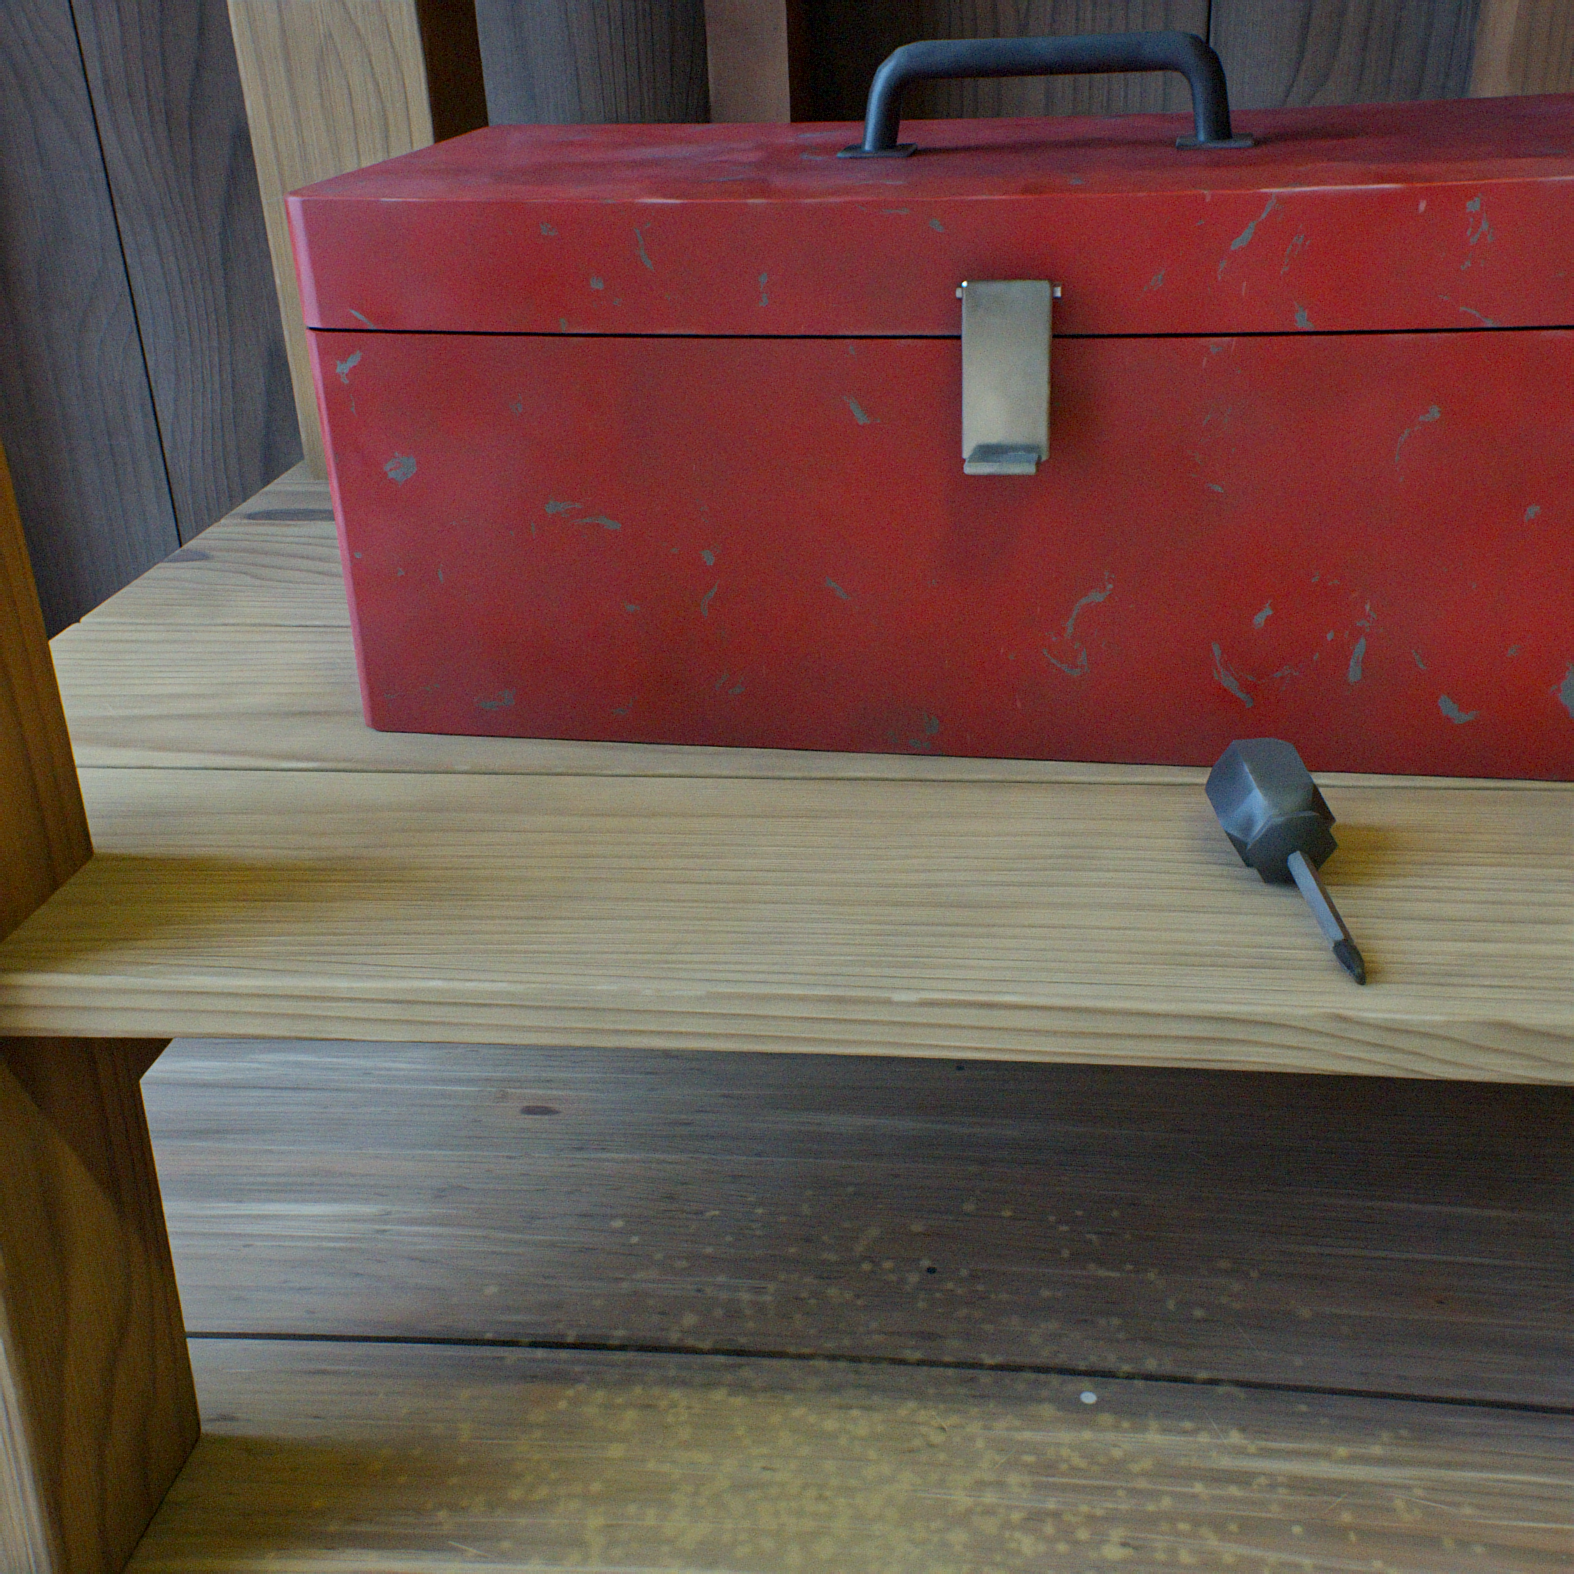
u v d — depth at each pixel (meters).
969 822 0.594
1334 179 0.562
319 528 0.904
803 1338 0.713
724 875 0.567
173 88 1.116
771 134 0.730
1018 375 0.573
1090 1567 0.617
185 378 1.182
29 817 0.558
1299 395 0.574
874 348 0.591
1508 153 0.586
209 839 0.602
